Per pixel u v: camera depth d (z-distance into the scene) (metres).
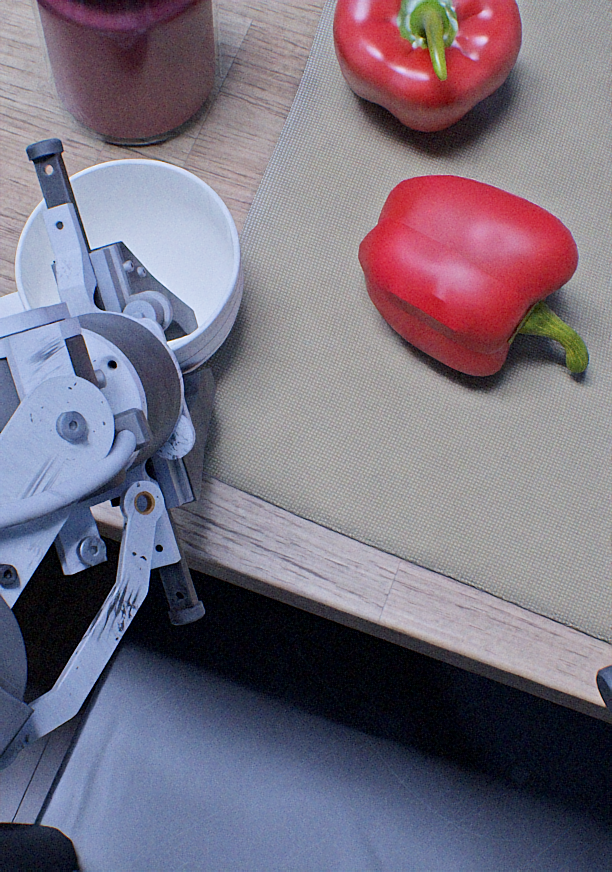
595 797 0.908
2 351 0.424
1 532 0.411
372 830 0.899
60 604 1.416
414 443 0.670
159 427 0.514
